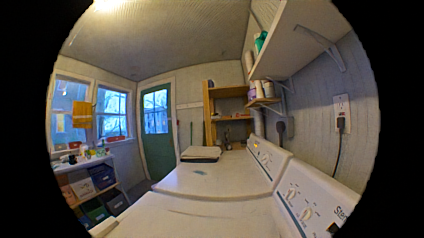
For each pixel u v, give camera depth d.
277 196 0.245
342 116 0.120
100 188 0.469
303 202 0.124
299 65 0.271
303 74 0.291
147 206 0.240
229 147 1.101
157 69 1.536
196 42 1.044
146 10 0.381
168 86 1.696
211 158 0.768
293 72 0.343
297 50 0.189
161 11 0.462
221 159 0.791
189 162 0.759
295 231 0.074
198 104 1.588
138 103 1.781
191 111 1.625
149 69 1.462
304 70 0.277
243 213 0.232
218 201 0.347
